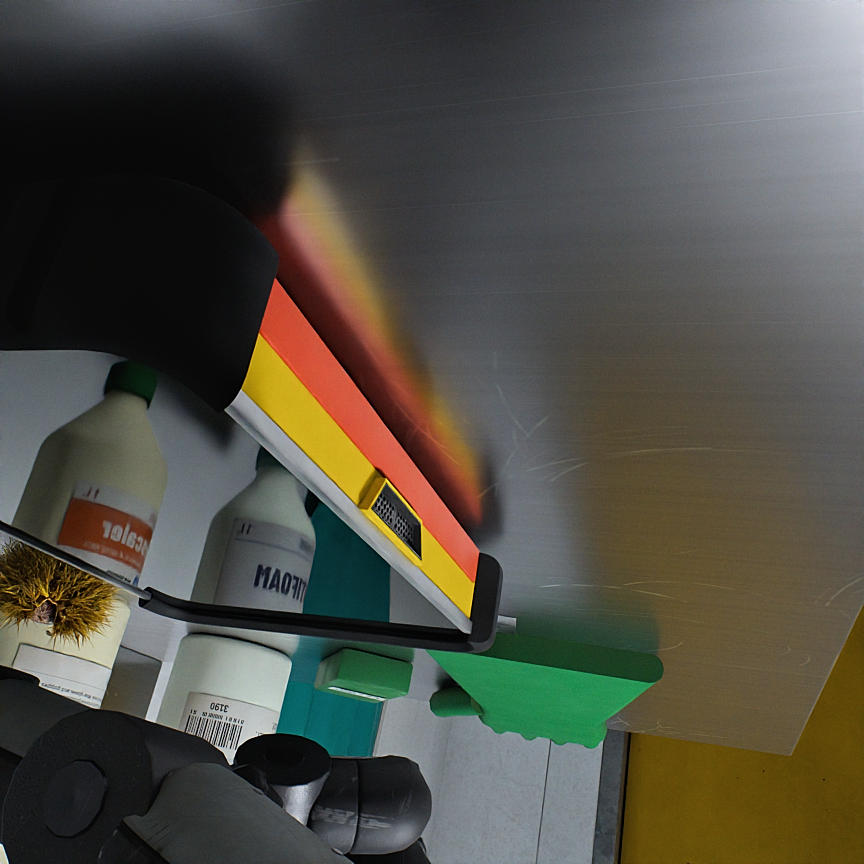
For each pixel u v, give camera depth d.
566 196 0.134
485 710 0.571
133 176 0.135
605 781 1.638
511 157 0.129
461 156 0.130
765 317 0.153
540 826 1.643
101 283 0.125
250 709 0.602
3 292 0.129
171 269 0.129
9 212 0.142
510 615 0.398
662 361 0.173
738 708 0.506
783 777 1.610
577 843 1.608
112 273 0.126
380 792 0.217
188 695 0.598
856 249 0.133
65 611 0.416
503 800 1.681
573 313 0.163
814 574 0.271
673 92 0.112
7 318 0.128
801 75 0.106
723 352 0.166
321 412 0.180
